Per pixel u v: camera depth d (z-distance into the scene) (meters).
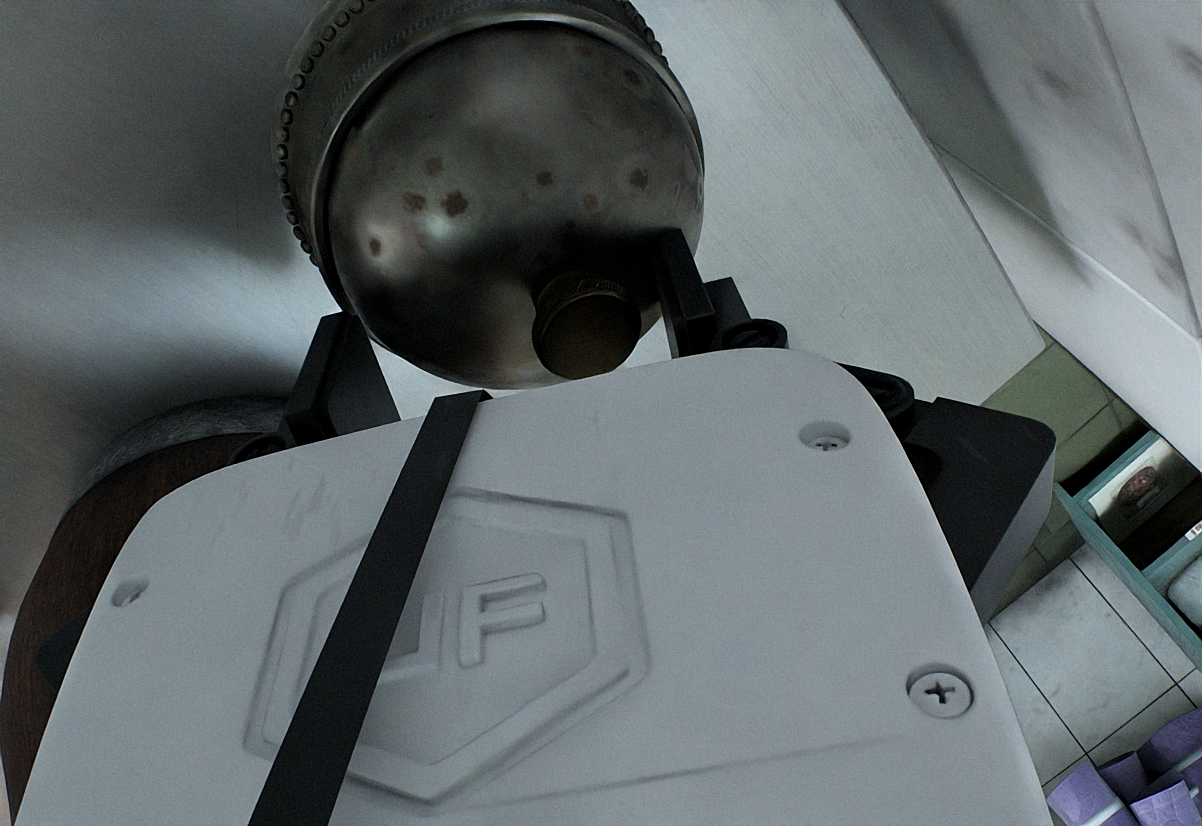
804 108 0.253
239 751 0.079
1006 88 0.273
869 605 0.079
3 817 0.331
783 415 0.103
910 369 0.337
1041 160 0.296
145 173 0.205
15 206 0.198
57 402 0.232
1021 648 2.086
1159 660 1.868
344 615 0.084
